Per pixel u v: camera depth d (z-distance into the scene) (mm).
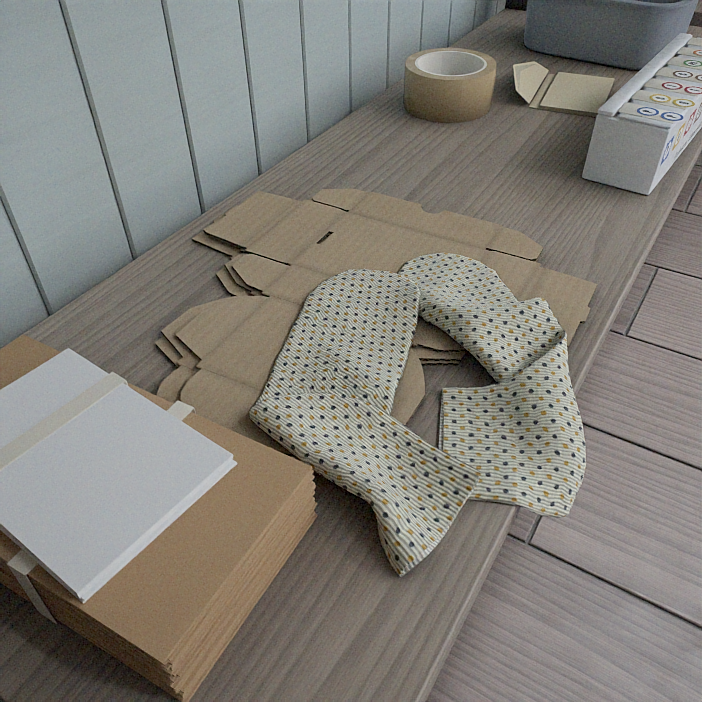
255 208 608
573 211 613
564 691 455
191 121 613
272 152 735
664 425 630
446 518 366
